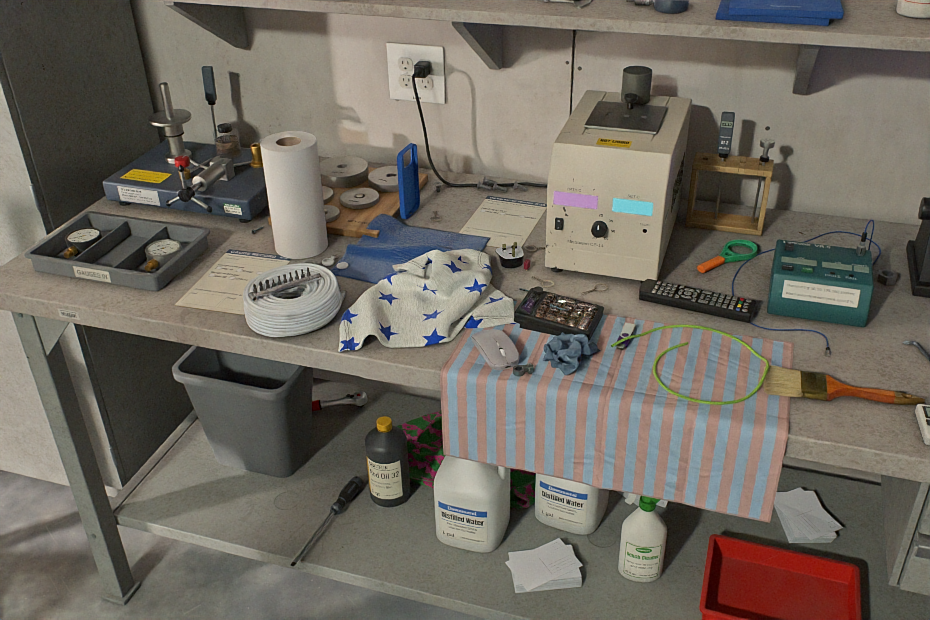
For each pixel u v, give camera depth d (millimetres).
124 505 2208
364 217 1944
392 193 2037
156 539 2439
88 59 2108
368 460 2120
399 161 1889
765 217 1934
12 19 1885
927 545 1404
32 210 2044
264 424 2158
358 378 2646
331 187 2070
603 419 1445
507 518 2093
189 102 2335
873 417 1388
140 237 1926
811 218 1924
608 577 1986
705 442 1406
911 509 1423
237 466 2297
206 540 2119
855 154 1877
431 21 2018
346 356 1560
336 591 2278
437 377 1519
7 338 2305
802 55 1592
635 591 1953
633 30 1590
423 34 2039
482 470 1979
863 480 2277
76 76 2080
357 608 2233
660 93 1939
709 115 1930
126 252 1873
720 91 1897
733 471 1417
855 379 1466
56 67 2018
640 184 1618
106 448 2412
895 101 1801
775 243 1840
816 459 1365
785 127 1893
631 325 1590
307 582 2304
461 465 1986
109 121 2206
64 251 1883
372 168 2152
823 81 1824
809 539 2037
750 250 1819
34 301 1741
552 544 2042
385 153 2228
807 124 1876
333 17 2087
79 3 2055
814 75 1823
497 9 1664
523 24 1646
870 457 1334
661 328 1593
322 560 2047
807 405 1415
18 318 1837
